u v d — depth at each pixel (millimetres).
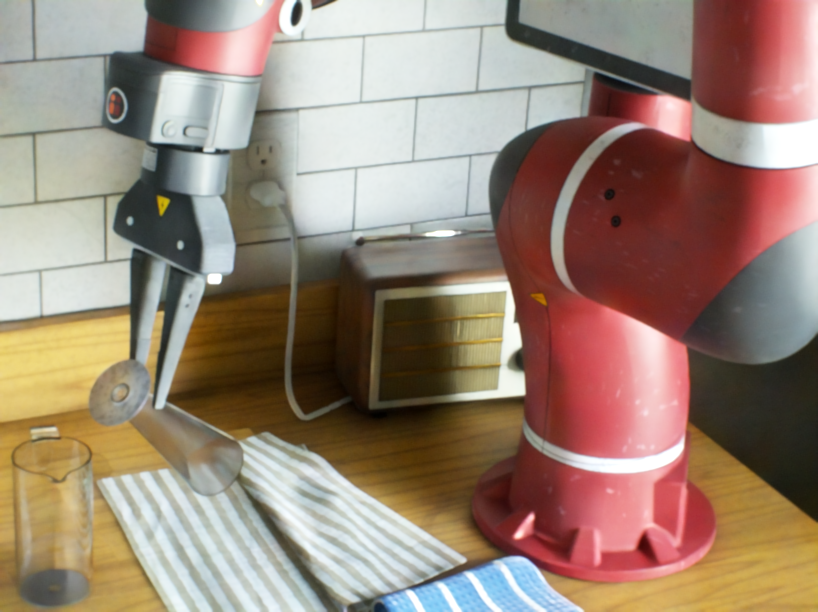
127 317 1676
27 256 1636
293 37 1667
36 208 1622
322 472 1599
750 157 1163
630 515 1492
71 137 1609
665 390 1465
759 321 1225
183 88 1207
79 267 1664
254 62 1229
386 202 1783
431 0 1716
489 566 1448
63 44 1572
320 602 1423
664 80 1359
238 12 1200
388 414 1720
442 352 1688
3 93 1566
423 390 1699
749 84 1138
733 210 1188
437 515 1556
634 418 1460
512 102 1802
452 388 1708
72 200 1635
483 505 1555
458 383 1708
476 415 1728
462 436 1689
